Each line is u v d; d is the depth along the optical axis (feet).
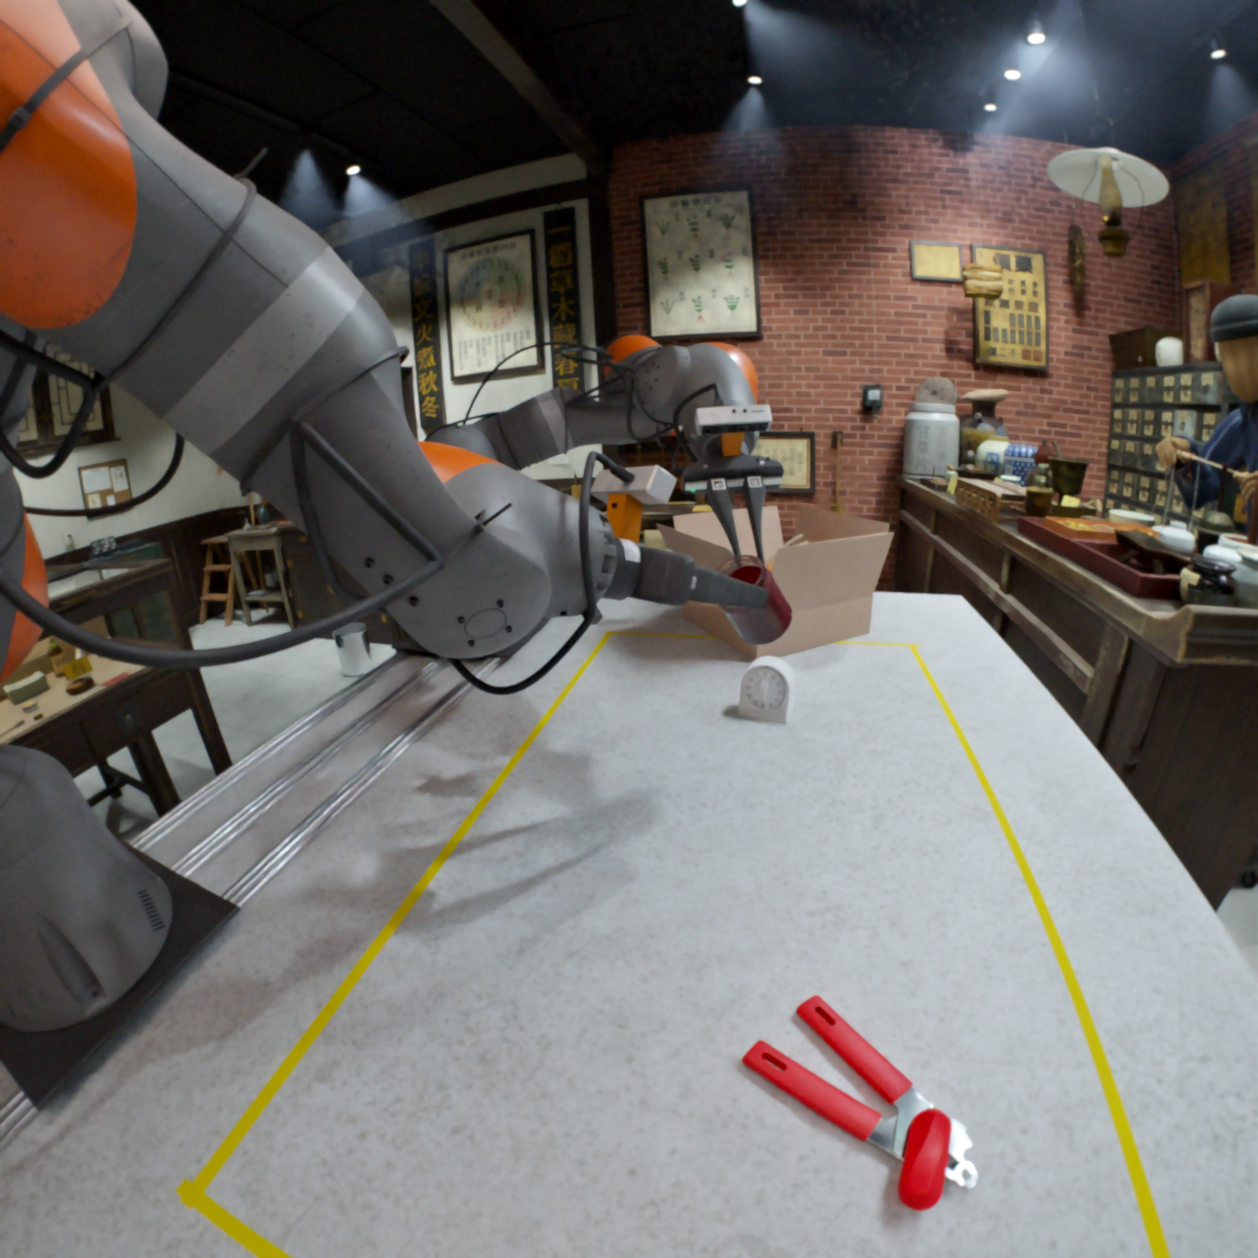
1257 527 2.439
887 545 3.445
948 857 1.731
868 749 2.451
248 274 0.637
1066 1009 1.060
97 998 1.010
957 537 6.415
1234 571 2.090
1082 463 5.275
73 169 0.359
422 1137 0.947
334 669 10.493
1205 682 2.319
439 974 1.433
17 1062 0.757
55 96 0.294
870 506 9.962
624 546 1.565
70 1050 0.858
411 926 1.609
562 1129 0.992
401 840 2.021
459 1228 0.745
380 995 1.342
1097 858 1.546
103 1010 1.007
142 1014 1.108
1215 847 2.563
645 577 1.573
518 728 2.845
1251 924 2.991
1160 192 3.382
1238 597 2.111
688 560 1.524
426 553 0.949
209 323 0.632
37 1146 0.623
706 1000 1.337
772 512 4.517
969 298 8.123
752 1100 1.037
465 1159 0.905
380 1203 0.774
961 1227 0.638
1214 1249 0.367
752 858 1.872
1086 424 8.184
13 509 0.856
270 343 0.709
